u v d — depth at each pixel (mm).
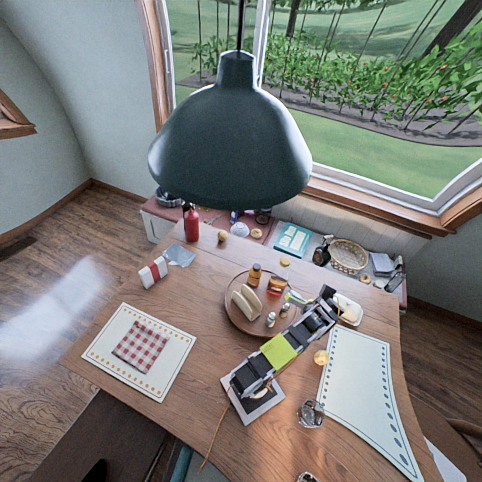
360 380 1007
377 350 1098
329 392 970
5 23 2049
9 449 1446
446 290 1927
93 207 2711
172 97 1920
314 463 841
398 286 1723
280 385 986
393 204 1729
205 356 1047
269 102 467
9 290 1980
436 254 1754
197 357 1042
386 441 901
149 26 1544
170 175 465
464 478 1119
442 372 1803
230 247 1467
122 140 2316
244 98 444
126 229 2524
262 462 826
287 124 475
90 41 1791
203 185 444
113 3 1578
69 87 2149
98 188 2941
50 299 1940
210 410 908
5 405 1540
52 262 2182
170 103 1963
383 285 1679
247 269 1368
